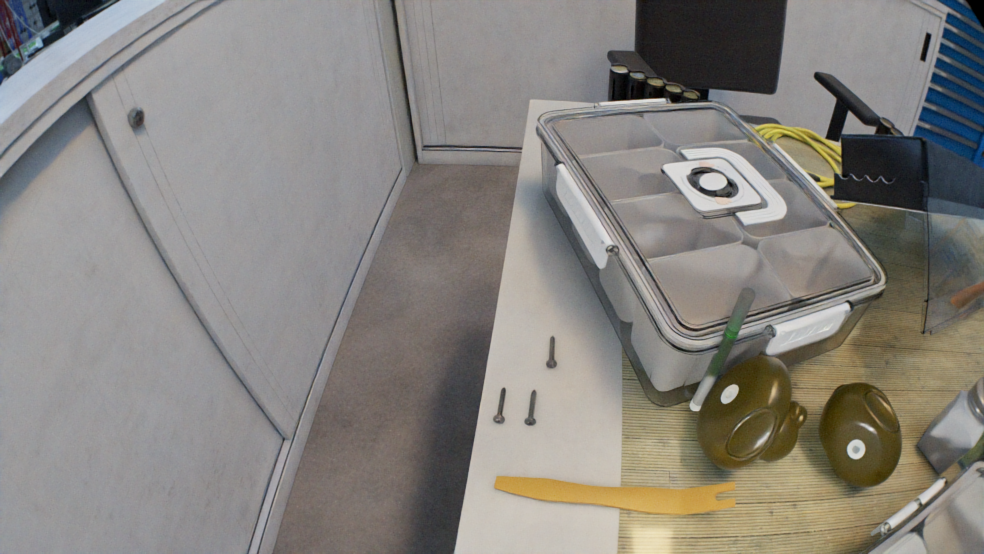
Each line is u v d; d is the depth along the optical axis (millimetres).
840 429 320
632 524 342
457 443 1180
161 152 627
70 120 453
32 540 400
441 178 1848
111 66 474
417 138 1832
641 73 625
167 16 546
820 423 344
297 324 1140
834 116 987
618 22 1398
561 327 464
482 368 1310
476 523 353
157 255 681
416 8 1457
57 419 480
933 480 314
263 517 1008
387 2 1410
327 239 1263
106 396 579
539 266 514
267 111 902
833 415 328
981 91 1164
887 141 344
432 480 1122
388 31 1465
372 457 1165
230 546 889
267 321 1005
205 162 740
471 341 1367
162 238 661
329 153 1213
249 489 979
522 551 337
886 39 1115
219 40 699
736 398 332
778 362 328
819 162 633
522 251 529
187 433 775
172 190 669
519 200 584
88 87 445
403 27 1490
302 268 1144
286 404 1103
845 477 320
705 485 355
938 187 322
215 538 839
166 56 583
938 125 1414
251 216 907
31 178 409
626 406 407
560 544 339
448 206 1738
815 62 1291
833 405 332
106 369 580
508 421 407
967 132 1357
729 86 1130
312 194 1152
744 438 323
